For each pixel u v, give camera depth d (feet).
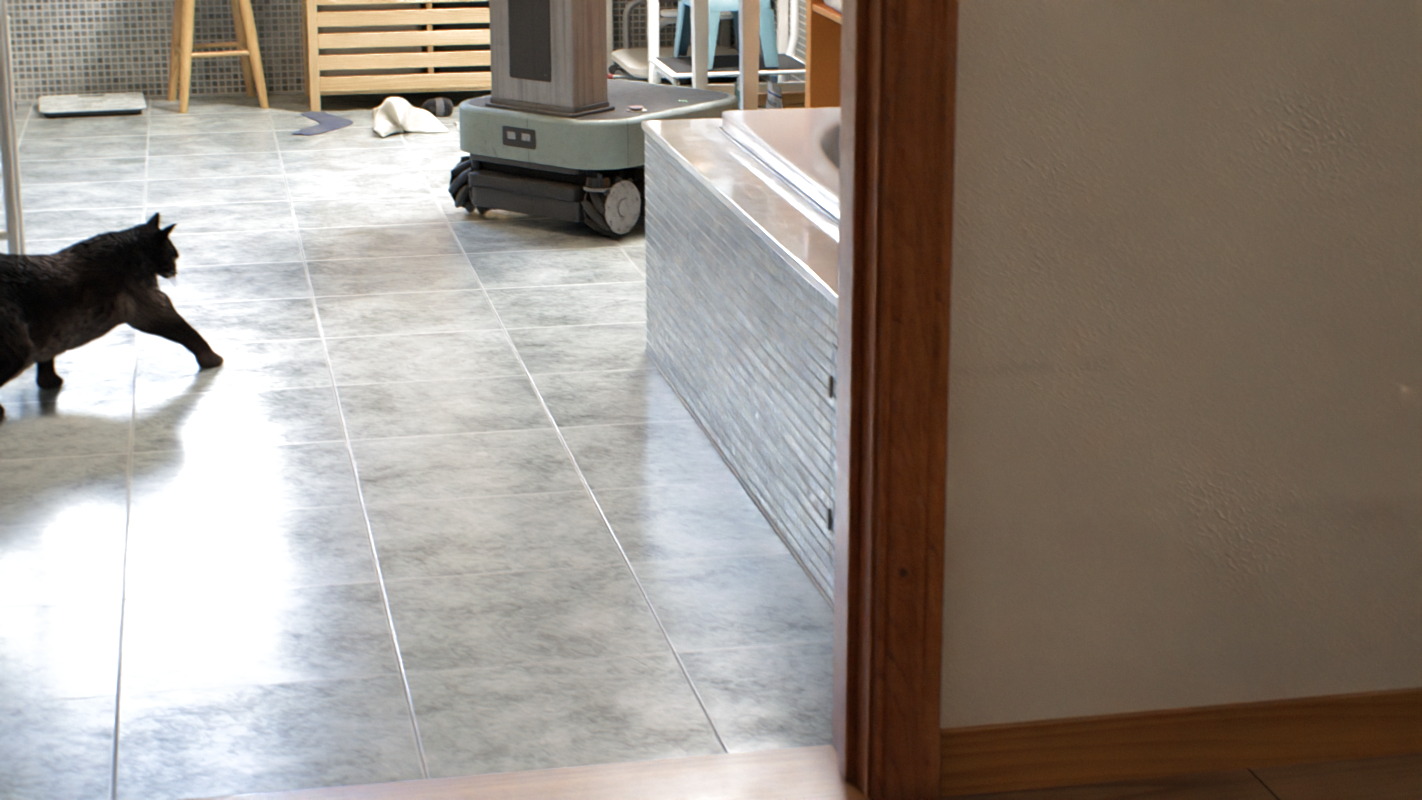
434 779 9.056
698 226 13.213
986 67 8.264
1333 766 9.153
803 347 11.037
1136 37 8.343
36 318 13.709
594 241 18.014
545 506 12.114
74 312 13.909
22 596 10.904
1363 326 8.801
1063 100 8.349
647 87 19.381
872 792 8.882
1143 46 8.356
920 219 8.297
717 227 12.728
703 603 10.815
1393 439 8.946
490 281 16.784
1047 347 8.575
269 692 9.850
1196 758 9.084
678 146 13.780
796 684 9.926
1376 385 8.874
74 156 21.400
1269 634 9.054
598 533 11.722
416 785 9.006
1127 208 8.499
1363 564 9.057
